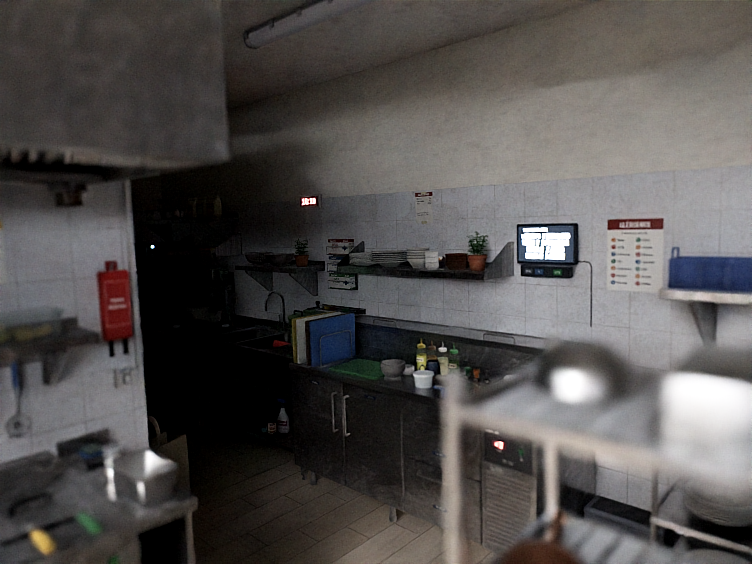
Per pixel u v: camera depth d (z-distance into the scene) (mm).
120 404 2422
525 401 1061
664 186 2751
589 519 2927
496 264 3240
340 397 3417
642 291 2862
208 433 4870
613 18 2841
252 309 5291
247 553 3065
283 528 3307
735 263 2280
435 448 2937
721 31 2530
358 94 4100
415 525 3297
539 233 3142
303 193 4627
